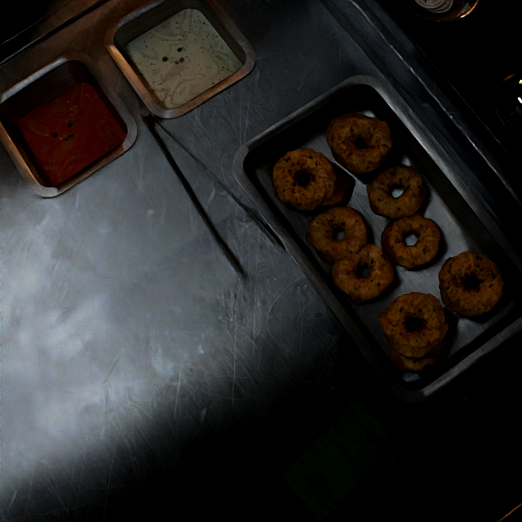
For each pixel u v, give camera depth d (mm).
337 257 958
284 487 914
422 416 929
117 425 939
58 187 1016
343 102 1006
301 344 956
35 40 1071
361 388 940
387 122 1006
